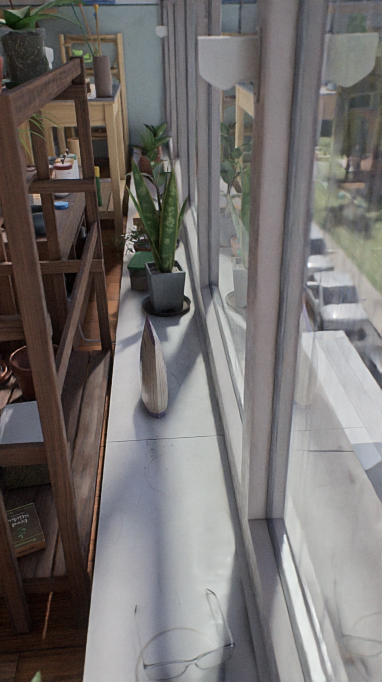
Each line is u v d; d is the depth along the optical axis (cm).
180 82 259.6
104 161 489.1
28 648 111.9
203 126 169.1
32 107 84.4
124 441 138.3
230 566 106.1
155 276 190.4
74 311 115.4
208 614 97.6
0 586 110.9
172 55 351.9
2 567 105.3
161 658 91.0
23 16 106.9
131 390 157.6
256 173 77.5
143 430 142.0
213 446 136.2
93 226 163.3
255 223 80.1
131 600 100.2
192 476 127.3
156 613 97.9
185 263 241.1
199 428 142.3
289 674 78.5
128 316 197.9
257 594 96.2
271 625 85.6
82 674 107.3
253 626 95.6
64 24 439.5
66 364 102.6
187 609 98.5
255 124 76.5
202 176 176.4
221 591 101.5
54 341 196.0
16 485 131.1
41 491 131.0
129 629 95.4
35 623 116.5
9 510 123.0
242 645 92.7
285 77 67.2
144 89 465.4
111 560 107.7
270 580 91.3
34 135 154.7
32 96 84.8
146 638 94.0
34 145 156.0
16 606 110.7
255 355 87.0
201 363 169.7
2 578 106.7
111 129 277.9
